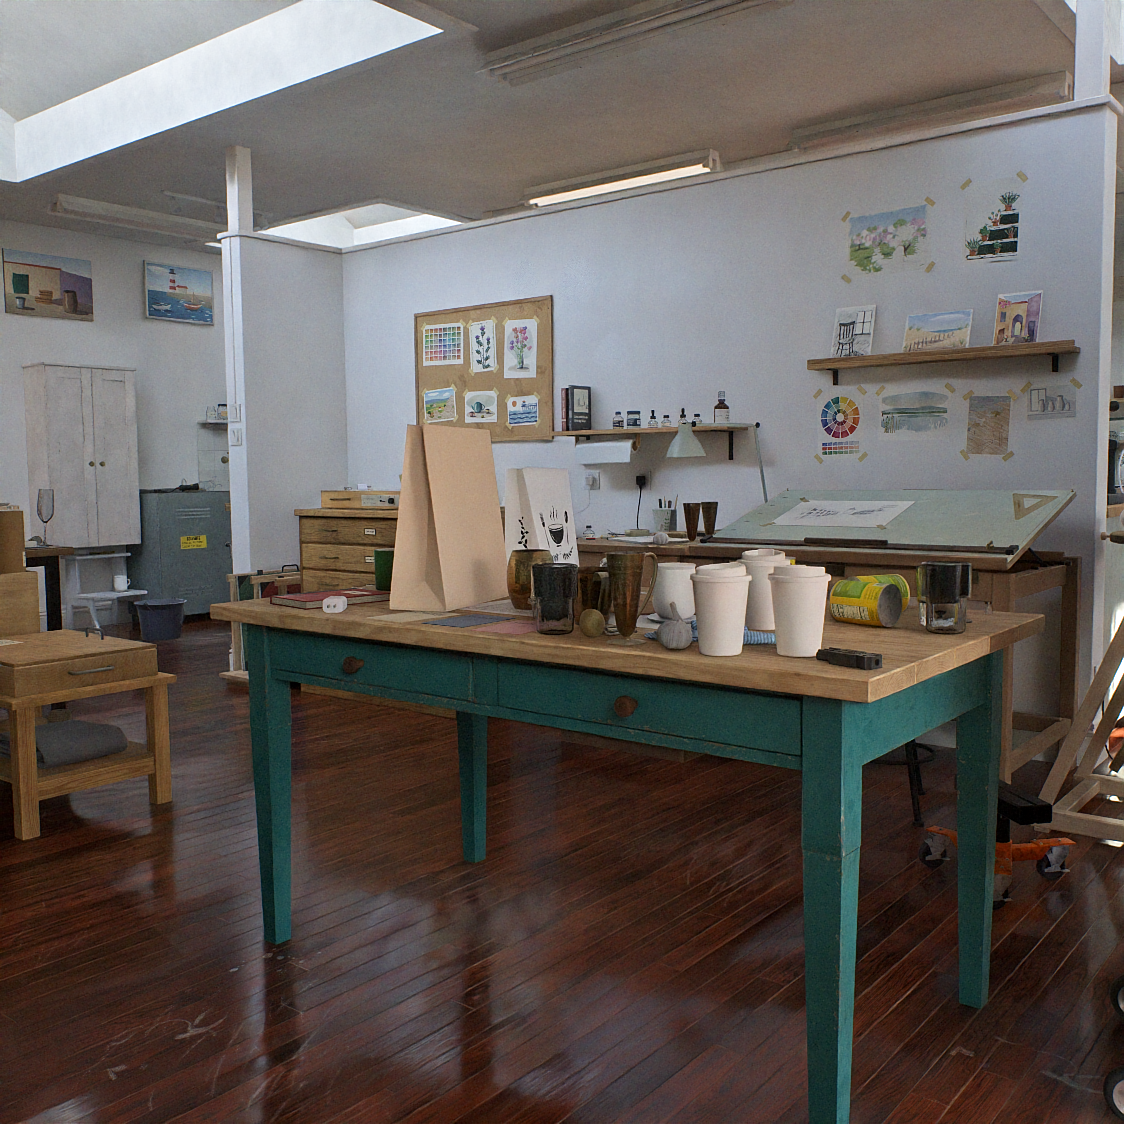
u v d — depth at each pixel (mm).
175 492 7623
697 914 2584
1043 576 3533
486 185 6339
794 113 5108
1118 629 2980
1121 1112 1742
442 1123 1768
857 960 2334
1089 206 3691
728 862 2922
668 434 4783
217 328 8282
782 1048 1985
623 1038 2025
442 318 5554
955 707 1935
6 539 3776
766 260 4438
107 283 7598
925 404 4077
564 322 5092
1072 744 3073
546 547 2499
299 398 5824
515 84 4430
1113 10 4384
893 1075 1893
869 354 4144
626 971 2295
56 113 5800
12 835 3205
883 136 5215
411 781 3717
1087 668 3794
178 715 4771
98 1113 1806
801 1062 1937
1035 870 2840
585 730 1859
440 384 5595
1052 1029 2041
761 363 4483
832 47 4308
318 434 5930
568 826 3230
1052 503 3583
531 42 4183
